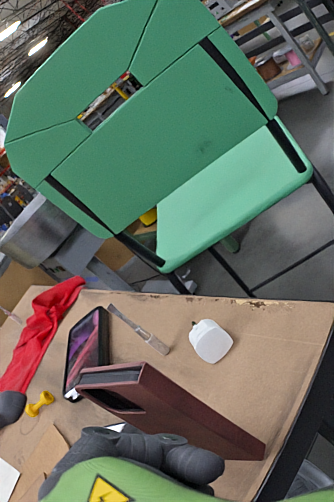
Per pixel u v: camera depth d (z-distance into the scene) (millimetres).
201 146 578
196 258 2053
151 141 569
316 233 1491
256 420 313
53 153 573
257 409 321
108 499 71
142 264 2490
